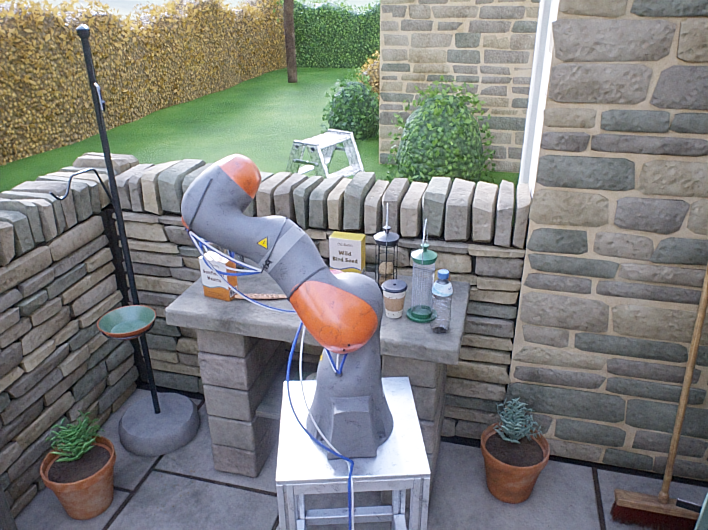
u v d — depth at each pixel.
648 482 2.289
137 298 2.293
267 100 9.644
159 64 8.846
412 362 1.887
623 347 2.131
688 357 1.926
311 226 2.249
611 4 1.689
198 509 2.189
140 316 2.263
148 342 2.736
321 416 1.515
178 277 2.530
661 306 2.040
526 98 5.536
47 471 2.115
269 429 2.400
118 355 2.645
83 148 6.882
